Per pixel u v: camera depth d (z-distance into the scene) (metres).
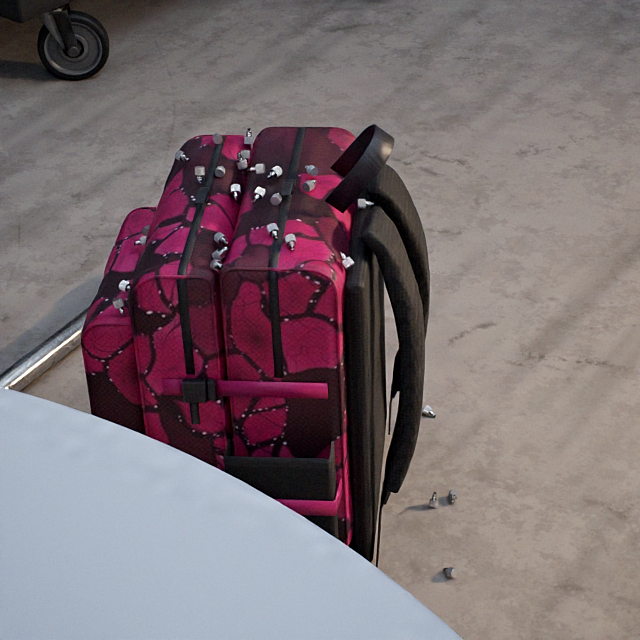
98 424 0.889
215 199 1.783
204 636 0.755
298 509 1.764
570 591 1.857
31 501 0.839
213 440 1.774
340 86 2.933
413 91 2.905
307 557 0.795
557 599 1.847
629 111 2.806
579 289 2.362
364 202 1.779
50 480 0.852
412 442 1.798
